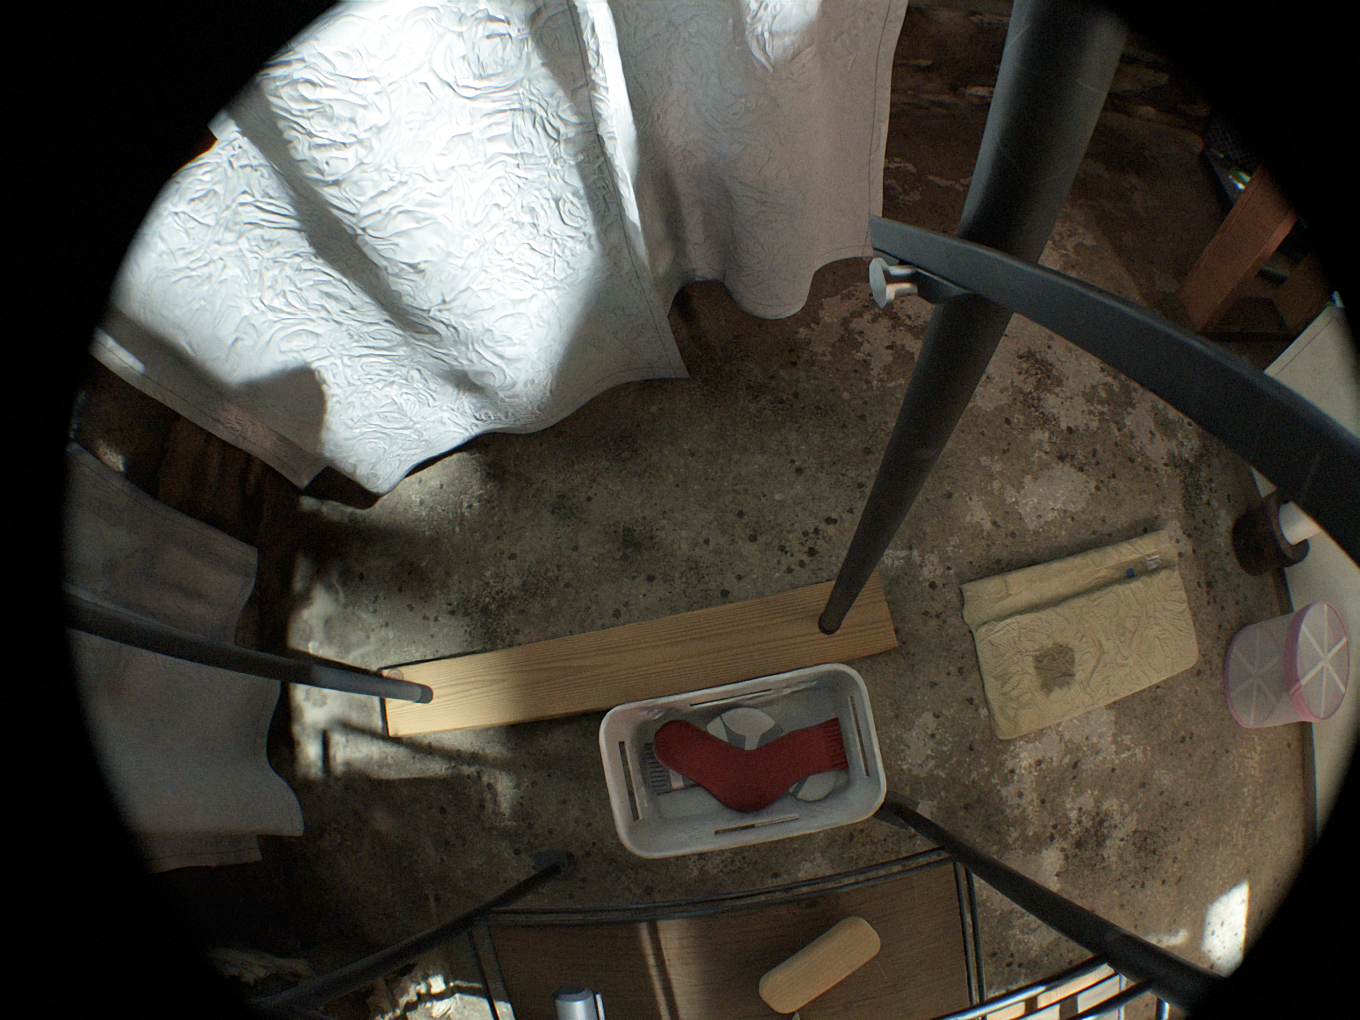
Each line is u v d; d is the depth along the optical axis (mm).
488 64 272
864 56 422
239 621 712
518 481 782
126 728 357
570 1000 147
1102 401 743
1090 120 72
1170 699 612
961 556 699
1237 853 521
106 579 402
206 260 293
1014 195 95
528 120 329
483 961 594
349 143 253
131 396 501
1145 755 596
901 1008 345
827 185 586
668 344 605
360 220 316
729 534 734
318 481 825
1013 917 560
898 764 636
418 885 630
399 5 193
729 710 651
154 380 393
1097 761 605
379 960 246
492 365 531
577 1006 146
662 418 789
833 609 524
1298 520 512
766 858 618
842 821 525
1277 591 620
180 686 447
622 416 796
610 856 632
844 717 646
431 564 760
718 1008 360
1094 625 650
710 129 465
